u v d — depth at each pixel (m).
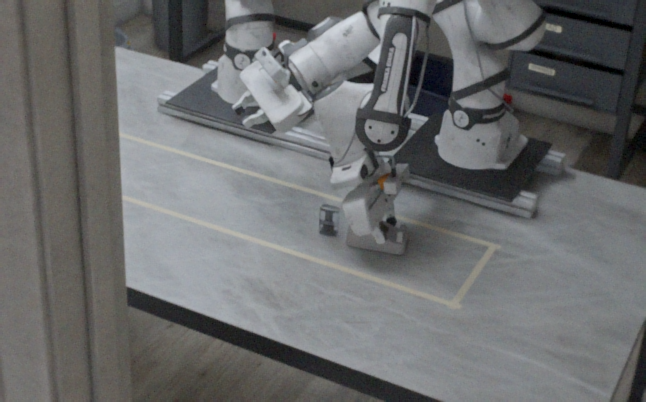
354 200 2.190
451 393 1.923
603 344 2.056
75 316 1.194
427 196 2.481
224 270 2.208
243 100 2.275
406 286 2.187
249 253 2.262
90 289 1.193
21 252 1.122
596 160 4.210
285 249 2.279
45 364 1.185
